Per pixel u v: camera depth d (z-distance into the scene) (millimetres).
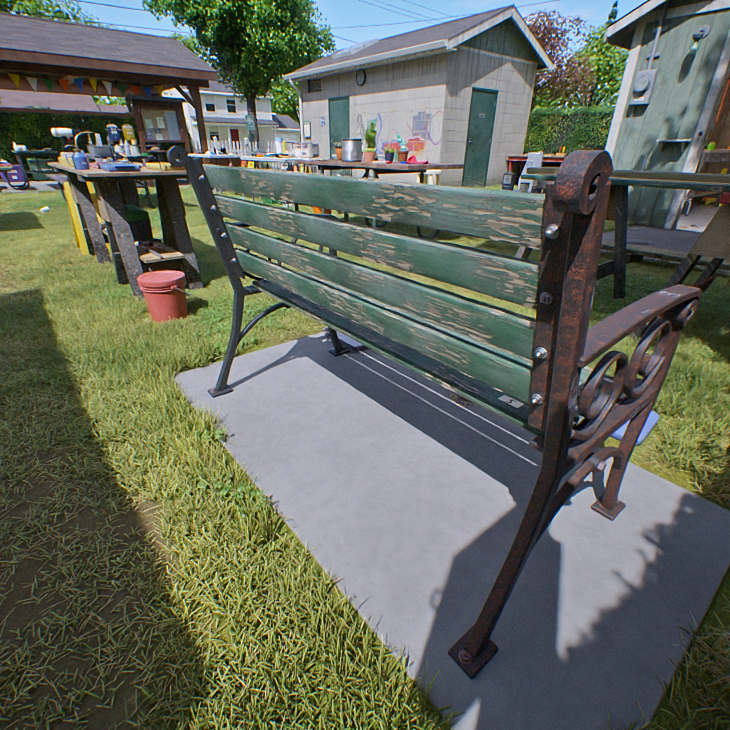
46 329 2201
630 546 1045
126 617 885
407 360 1001
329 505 1156
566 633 856
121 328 2198
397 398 1653
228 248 1464
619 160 5426
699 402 1602
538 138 10368
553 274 540
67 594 930
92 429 1436
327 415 1544
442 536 1067
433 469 1289
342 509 1144
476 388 881
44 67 8000
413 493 1199
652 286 2921
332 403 1617
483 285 652
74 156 2416
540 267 549
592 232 450
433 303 768
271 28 12670
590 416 706
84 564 987
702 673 783
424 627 864
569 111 9701
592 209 428
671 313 845
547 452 677
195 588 932
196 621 879
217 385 1662
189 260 2775
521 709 739
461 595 927
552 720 725
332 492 1200
